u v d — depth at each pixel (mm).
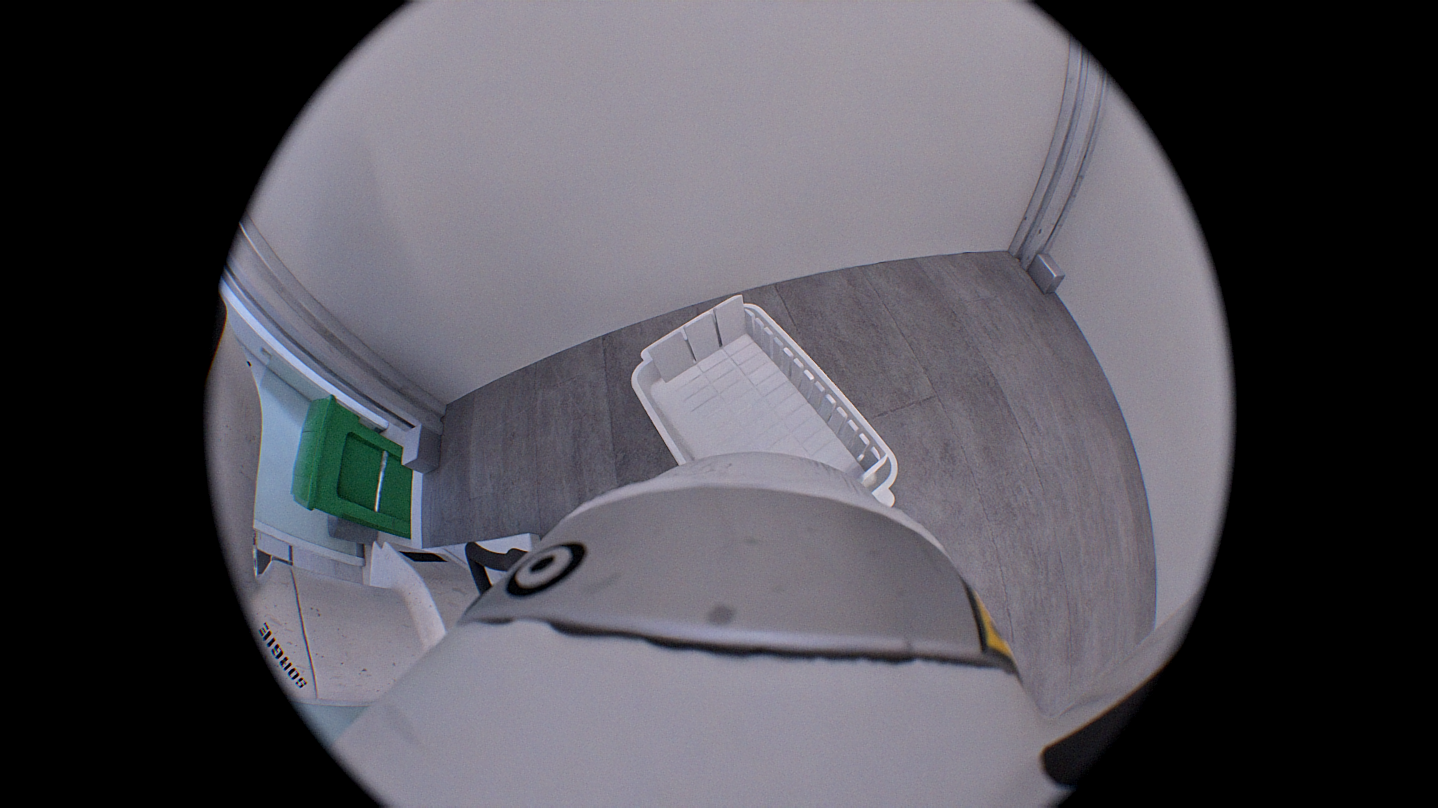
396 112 55
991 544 177
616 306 276
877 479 209
